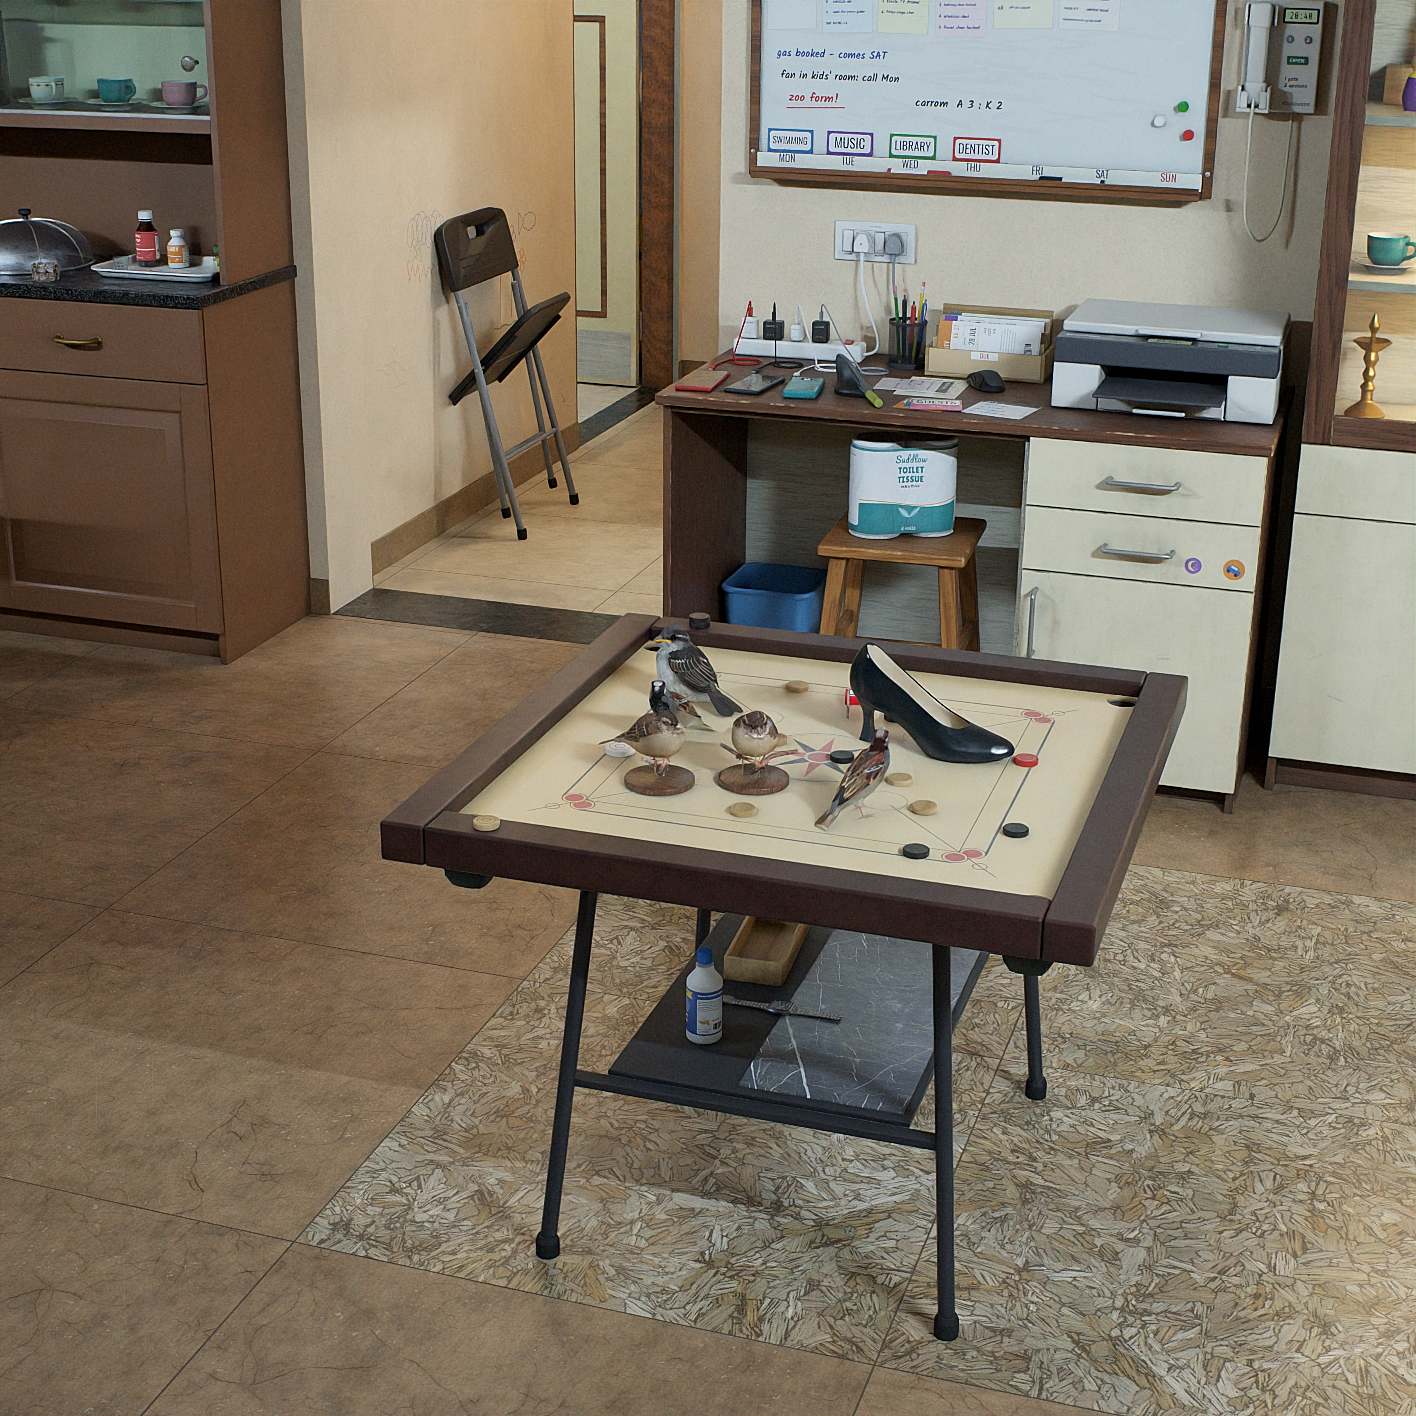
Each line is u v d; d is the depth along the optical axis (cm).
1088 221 453.0
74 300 485.4
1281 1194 305.2
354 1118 322.3
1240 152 438.8
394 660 511.6
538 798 274.4
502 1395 263.2
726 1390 264.5
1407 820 428.9
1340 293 403.6
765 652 326.4
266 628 523.0
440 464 606.0
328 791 437.9
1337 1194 305.3
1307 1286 284.9
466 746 461.3
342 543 544.5
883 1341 273.8
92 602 511.3
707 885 250.6
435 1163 311.2
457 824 261.1
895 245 464.0
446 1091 329.8
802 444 488.5
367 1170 309.2
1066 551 421.5
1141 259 452.2
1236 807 434.4
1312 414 412.7
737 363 463.5
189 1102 325.8
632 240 769.5
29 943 373.9
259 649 518.1
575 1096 328.8
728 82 467.0
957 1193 305.2
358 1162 311.1
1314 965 370.7
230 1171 308.5
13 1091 328.0
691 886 251.3
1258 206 441.2
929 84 452.6
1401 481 411.6
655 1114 324.3
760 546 500.0
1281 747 436.5
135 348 484.5
